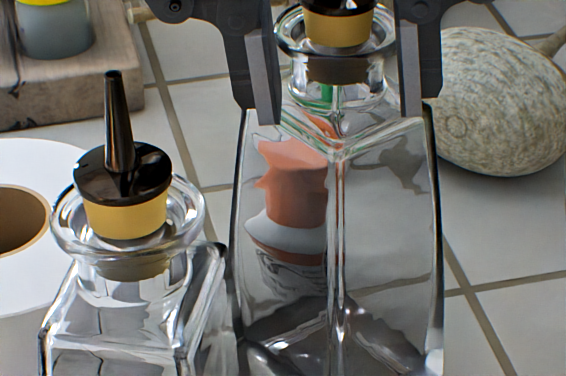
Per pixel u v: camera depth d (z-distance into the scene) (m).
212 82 0.728
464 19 0.776
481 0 0.389
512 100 0.612
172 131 0.694
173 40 0.763
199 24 0.776
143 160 0.358
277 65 0.433
